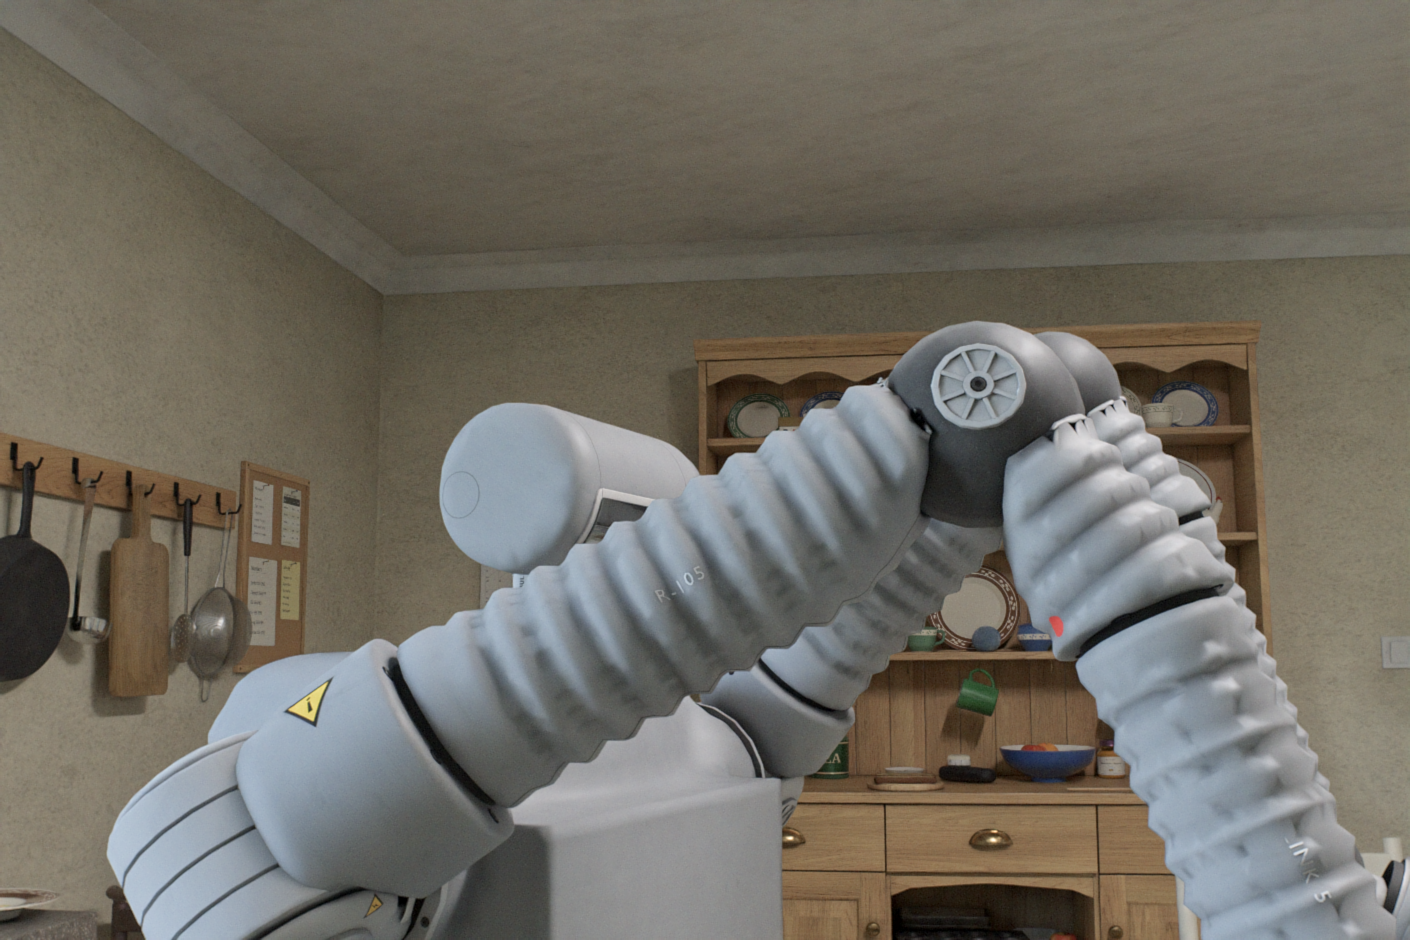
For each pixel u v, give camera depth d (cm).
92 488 253.3
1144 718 62.8
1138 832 318.9
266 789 66.0
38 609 232.9
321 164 331.9
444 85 286.5
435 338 413.2
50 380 249.8
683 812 92.3
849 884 326.7
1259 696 62.0
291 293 353.1
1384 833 356.3
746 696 115.6
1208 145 320.7
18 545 228.1
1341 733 361.3
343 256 385.1
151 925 66.3
